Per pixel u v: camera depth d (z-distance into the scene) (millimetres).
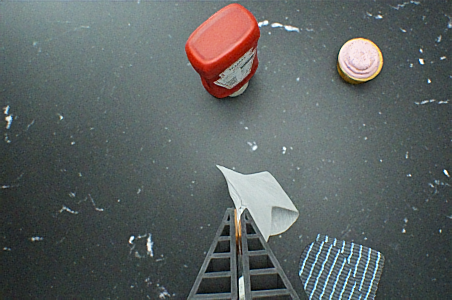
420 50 505
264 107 517
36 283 518
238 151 513
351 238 484
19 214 534
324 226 489
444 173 481
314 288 472
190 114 526
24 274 522
